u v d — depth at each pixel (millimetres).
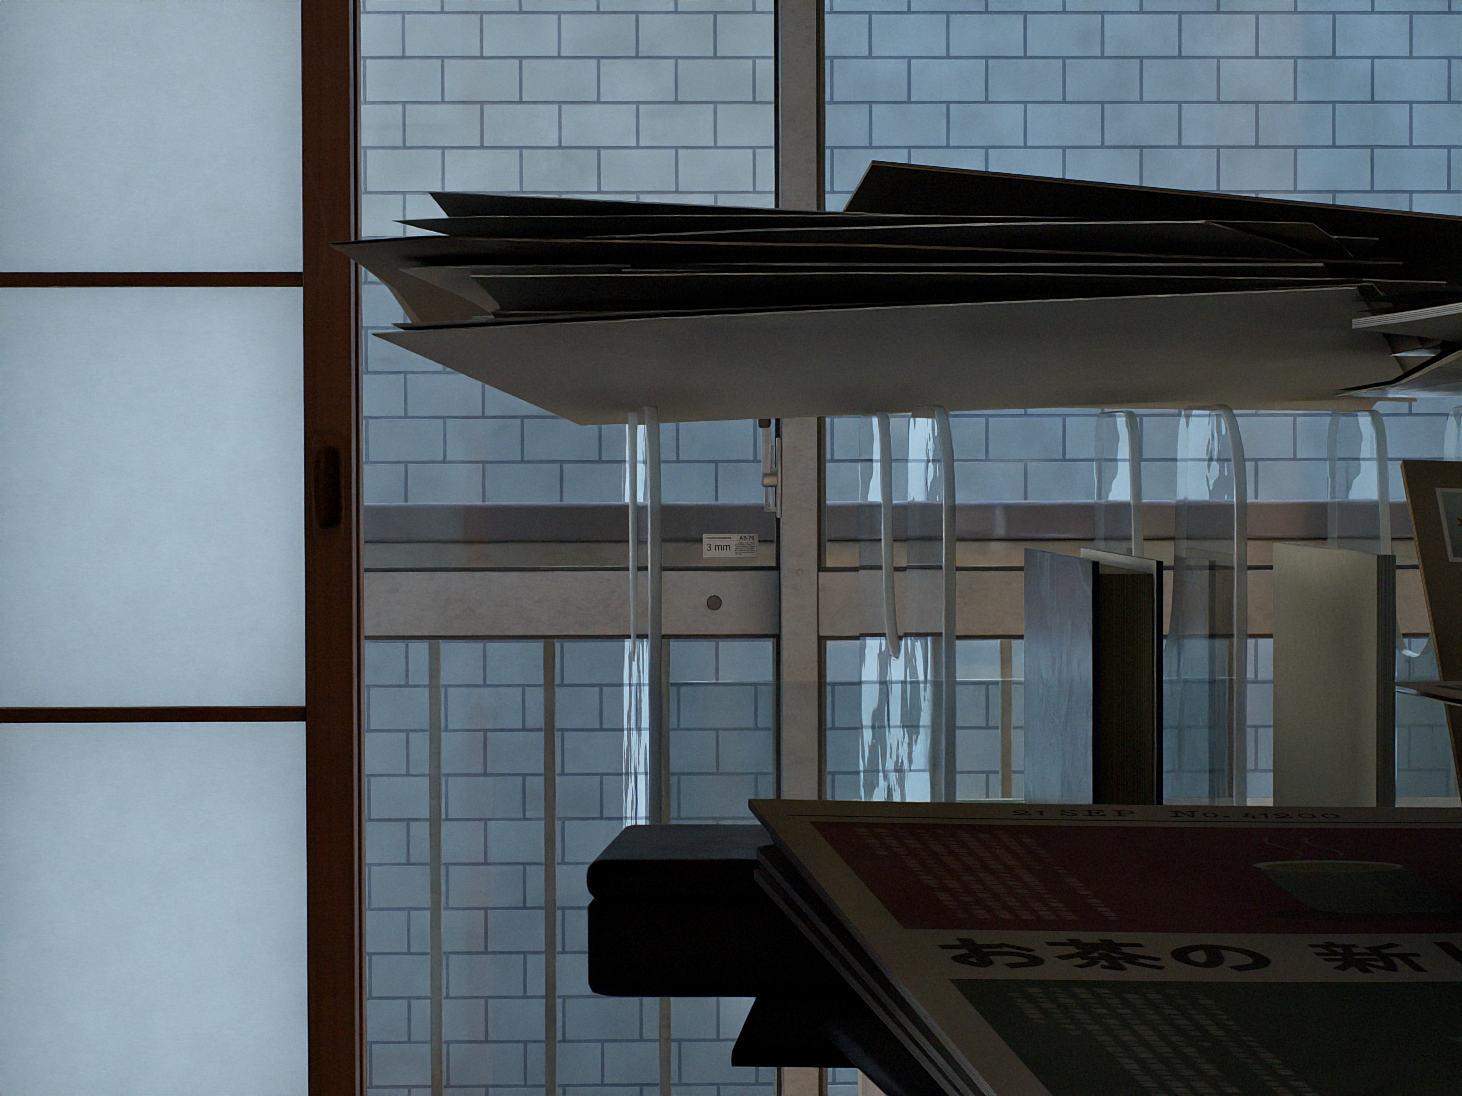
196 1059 2210
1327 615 1145
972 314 1034
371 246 1104
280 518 2202
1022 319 1043
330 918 2188
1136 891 770
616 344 1087
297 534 2203
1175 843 815
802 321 1047
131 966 2208
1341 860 809
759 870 832
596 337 1075
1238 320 1044
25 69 2190
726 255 1115
